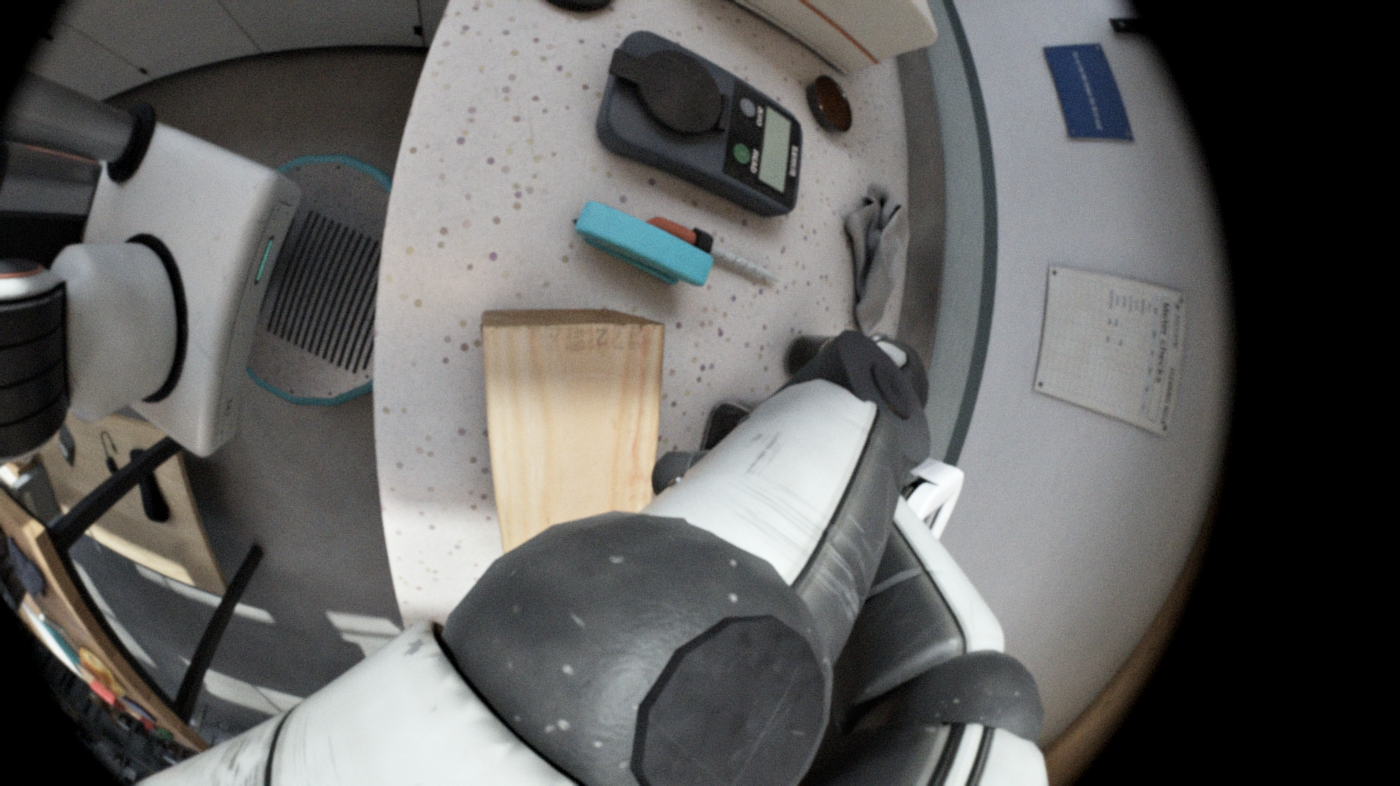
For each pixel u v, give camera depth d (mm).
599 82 221
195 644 773
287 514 965
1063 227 159
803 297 323
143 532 492
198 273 187
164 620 678
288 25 473
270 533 945
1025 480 205
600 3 194
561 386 165
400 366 221
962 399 310
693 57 208
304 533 998
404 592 252
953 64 243
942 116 295
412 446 233
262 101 664
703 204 267
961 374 315
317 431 970
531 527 176
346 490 1036
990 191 253
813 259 319
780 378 333
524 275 236
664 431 298
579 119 223
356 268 715
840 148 308
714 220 273
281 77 665
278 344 676
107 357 102
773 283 306
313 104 745
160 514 501
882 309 345
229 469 855
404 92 845
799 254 311
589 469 179
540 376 161
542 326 157
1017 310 237
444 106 192
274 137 723
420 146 194
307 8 438
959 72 239
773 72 263
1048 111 129
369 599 1131
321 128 780
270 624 972
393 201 197
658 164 234
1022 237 220
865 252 338
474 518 259
